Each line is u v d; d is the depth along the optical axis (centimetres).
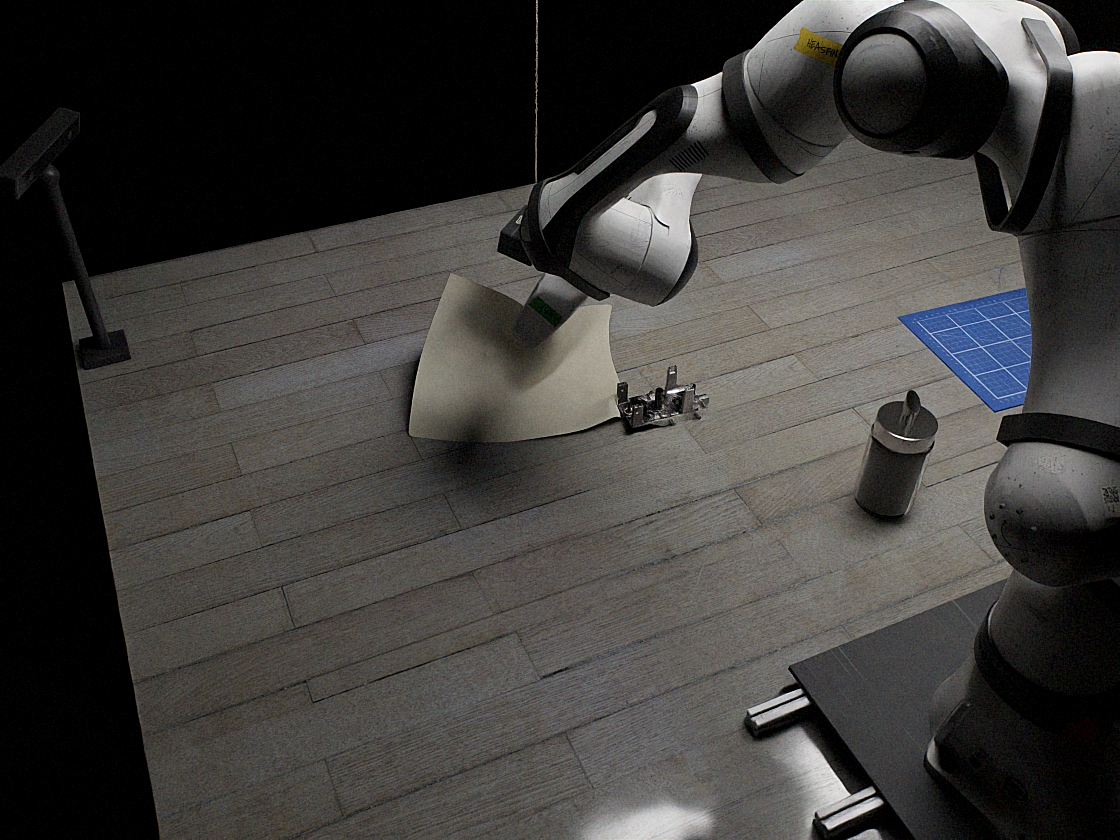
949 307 153.6
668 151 92.4
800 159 89.2
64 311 204.6
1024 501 70.6
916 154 74.4
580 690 104.1
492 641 108.3
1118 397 69.4
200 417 133.5
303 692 103.4
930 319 151.3
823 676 102.6
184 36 182.0
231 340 145.5
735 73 88.0
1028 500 70.3
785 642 108.8
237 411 134.5
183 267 158.9
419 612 111.0
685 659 107.0
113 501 122.3
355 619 110.2
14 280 196.7
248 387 138.0
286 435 131.2
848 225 170.9
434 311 151.3
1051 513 69.2
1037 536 70.0
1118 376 69.5
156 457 127.9
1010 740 88.4
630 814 94.4
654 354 144.6
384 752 98.6
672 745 99.7
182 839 91.9
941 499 124.6
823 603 112.7
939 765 94.5
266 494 123.5
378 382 139.2
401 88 204.2
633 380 140.3
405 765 97.7
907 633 106.6
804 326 150.0
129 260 203.5
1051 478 69.6
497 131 218.6
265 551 117.0
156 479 125.1
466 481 125.7
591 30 212.8
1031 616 83.0
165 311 150.4
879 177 183.1
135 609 110.6
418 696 103.3
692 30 222.3
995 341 147.6
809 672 102.9
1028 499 70.3
